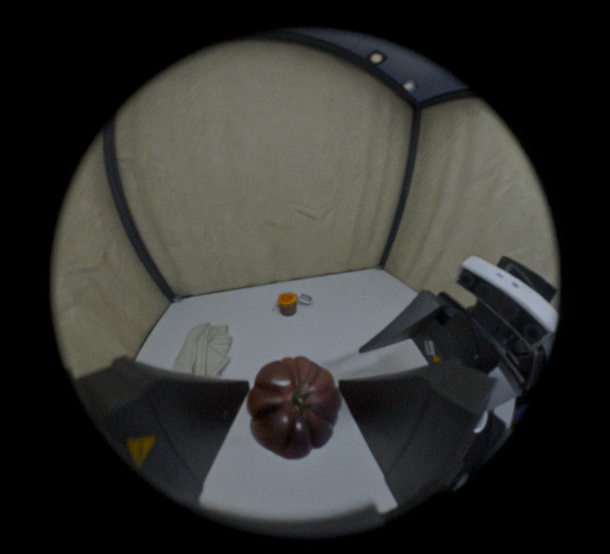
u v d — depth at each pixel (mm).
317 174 313
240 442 100
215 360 202
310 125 207
